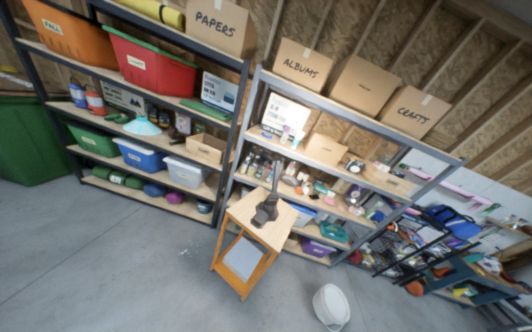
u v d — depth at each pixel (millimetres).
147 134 1332
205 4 811
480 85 1222
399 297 1964
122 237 1375
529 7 938
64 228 1273
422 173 1516
